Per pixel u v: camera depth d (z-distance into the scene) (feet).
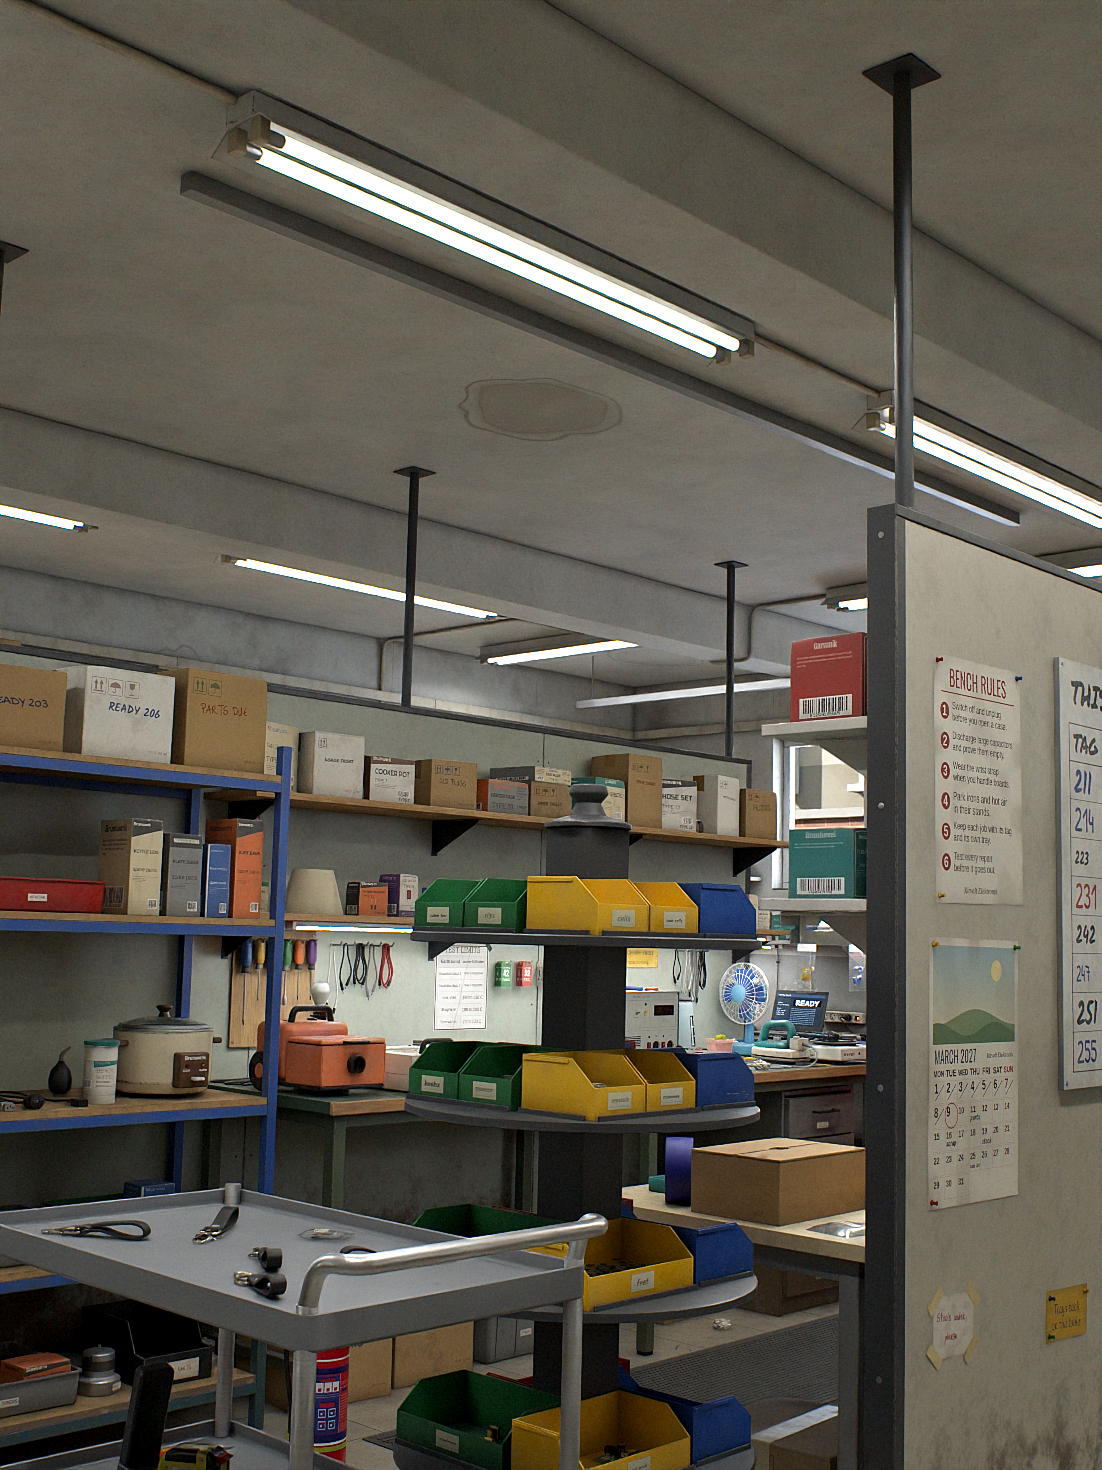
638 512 19.303
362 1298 6.233
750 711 30.750
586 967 8.256
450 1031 17.432
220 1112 13.499
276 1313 5.721
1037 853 9.708
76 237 11.904
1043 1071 9.586
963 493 17.940
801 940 9.188
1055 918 9.819
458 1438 7.845
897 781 8.618
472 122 8.483
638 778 18.861
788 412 15.493
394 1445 8.083
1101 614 10.559
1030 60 9.169
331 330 13.665
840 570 22.039
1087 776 10.165
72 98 9.874
